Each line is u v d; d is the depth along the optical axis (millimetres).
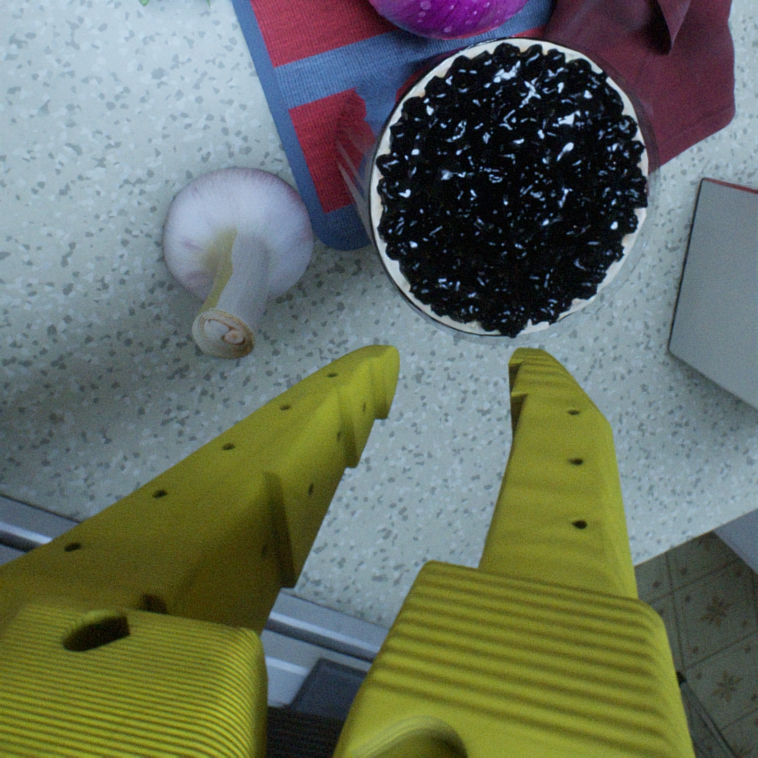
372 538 316
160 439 281
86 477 274
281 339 291
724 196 330
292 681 267
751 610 1659
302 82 279
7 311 258
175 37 265
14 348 260
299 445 84
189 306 278
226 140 275
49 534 259
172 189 271
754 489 385
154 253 272
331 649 297
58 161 257
